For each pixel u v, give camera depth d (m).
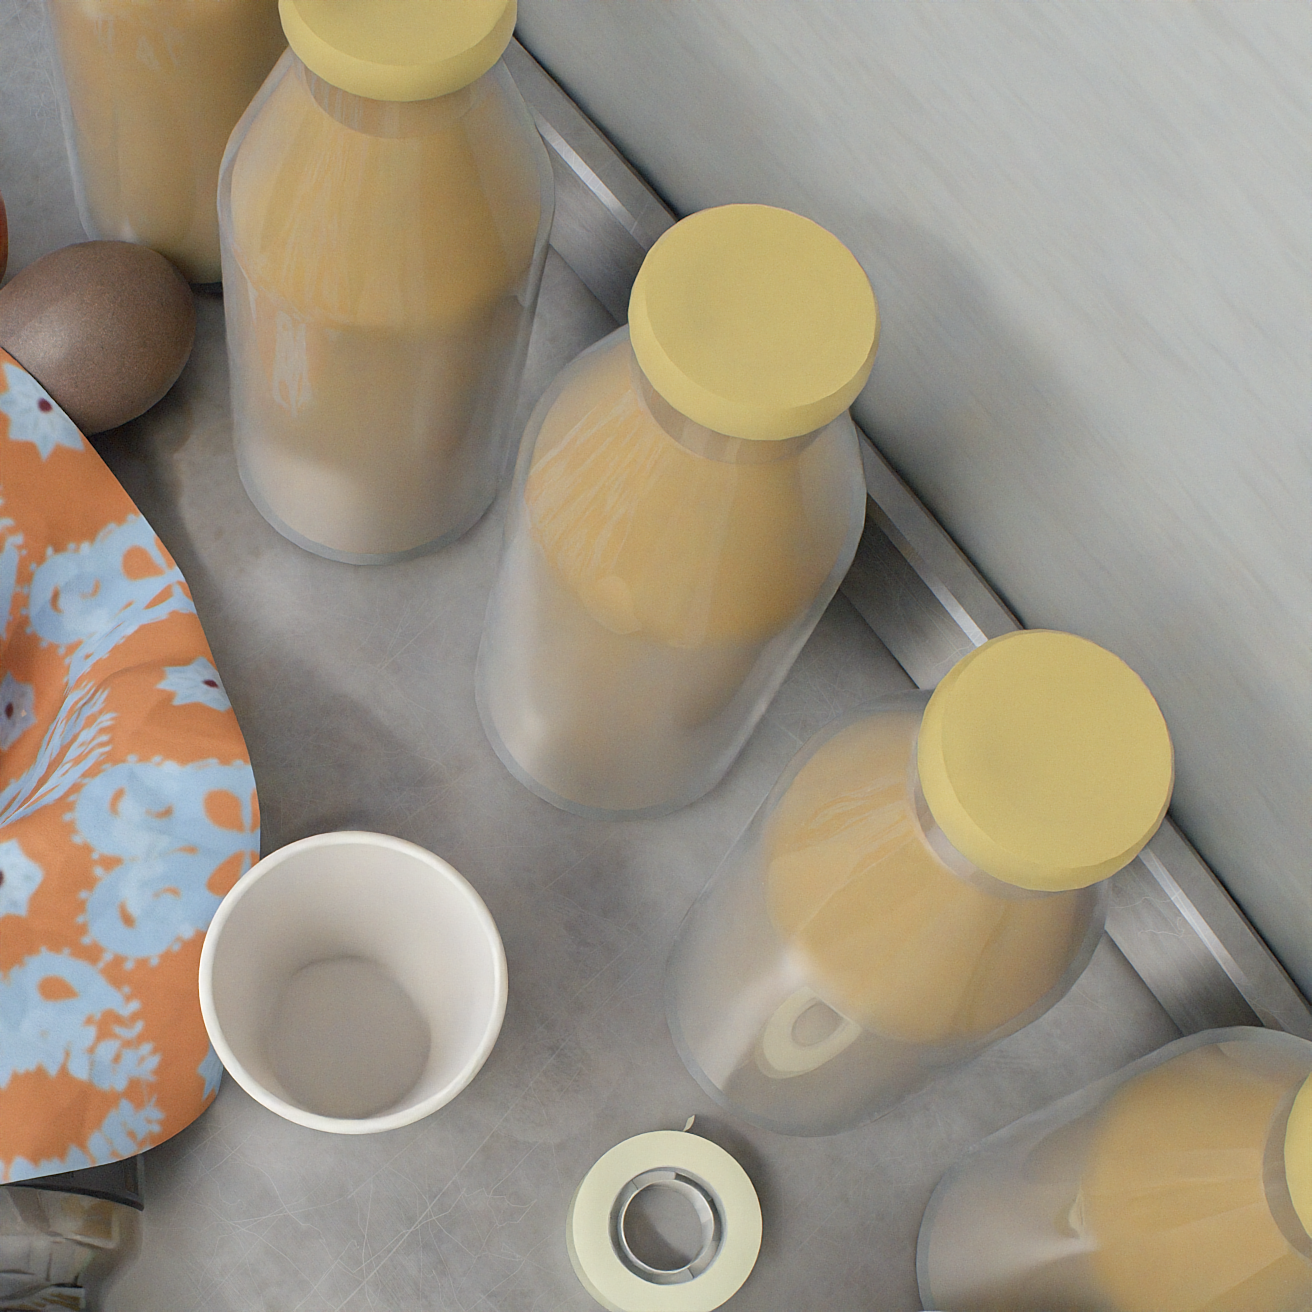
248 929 0.638
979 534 0.669
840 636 0.731
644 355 0.475
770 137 0.623
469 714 0.722
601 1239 0.671
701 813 0.717
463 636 0.727
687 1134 0.678
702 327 0.471
